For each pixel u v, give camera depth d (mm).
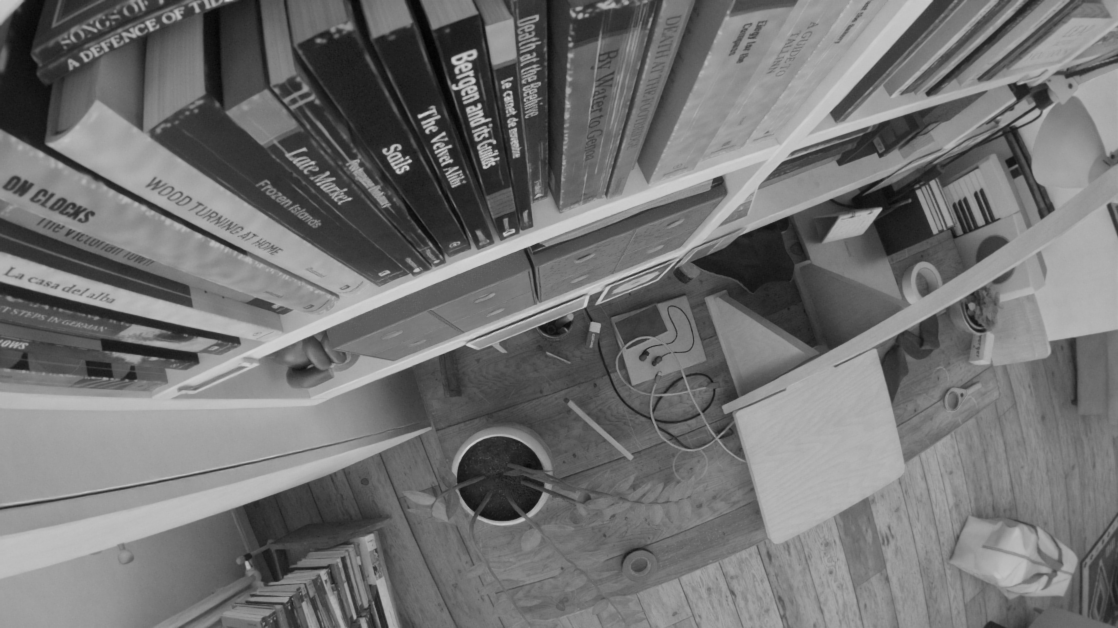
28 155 85
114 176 118
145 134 109
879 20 204
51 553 309
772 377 848
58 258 133
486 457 842
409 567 1650
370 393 967
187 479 364
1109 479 1639
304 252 240
